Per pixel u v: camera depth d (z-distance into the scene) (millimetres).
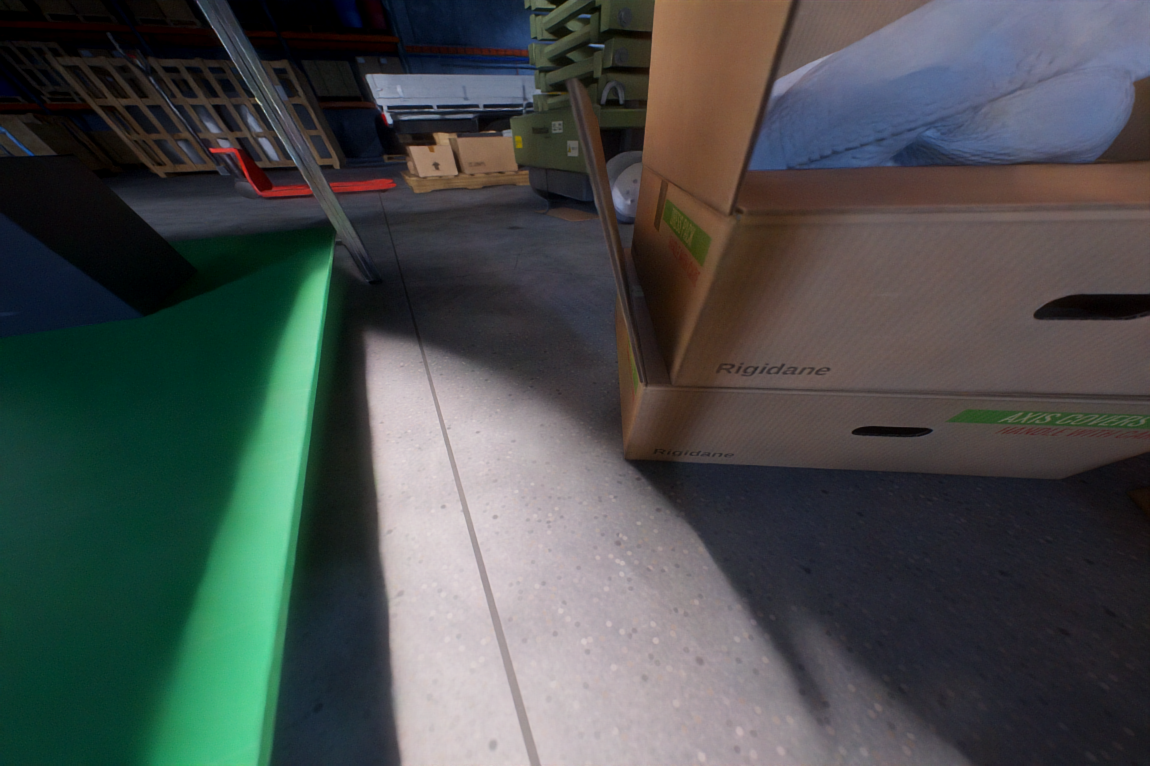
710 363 316
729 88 203
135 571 202
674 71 340
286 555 209
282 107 780
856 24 445
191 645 171
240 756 139
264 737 147
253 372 376
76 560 208
